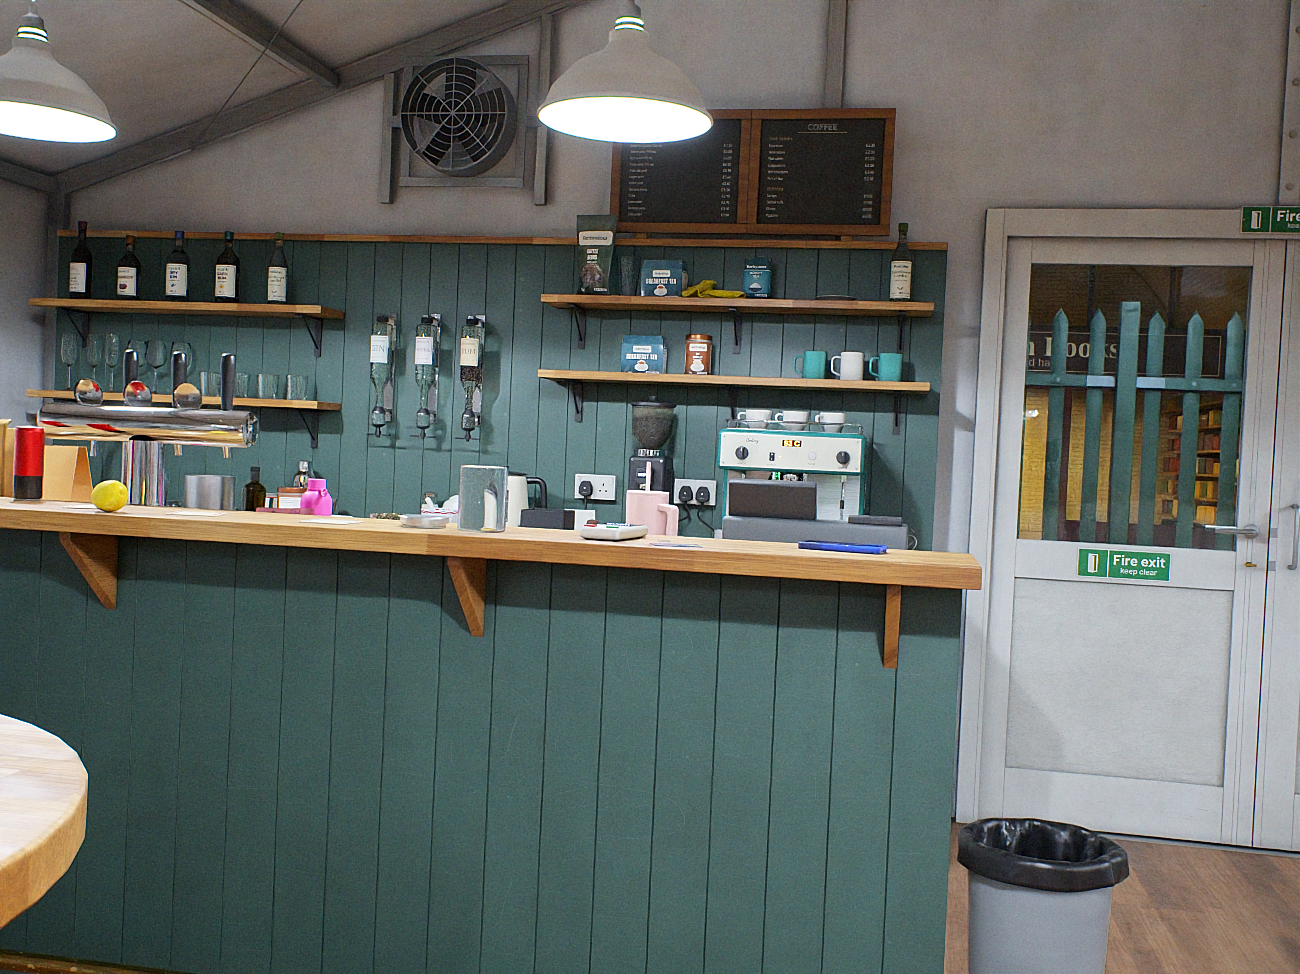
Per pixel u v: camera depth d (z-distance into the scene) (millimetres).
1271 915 3670
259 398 4841
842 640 2335
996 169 4437
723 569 2178
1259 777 4286
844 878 2341
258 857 2564
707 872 2391
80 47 4139
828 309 4261
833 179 4407
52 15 3906
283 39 4427
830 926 2347
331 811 2533
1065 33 4384
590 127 3049
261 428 4841
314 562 2531
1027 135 4415
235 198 4987
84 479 3162
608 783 2423
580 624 2429
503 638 2459
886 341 4390
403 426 4732
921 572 2115
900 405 4375
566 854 2441
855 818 2335
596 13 4699
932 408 4364
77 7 3906
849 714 2334
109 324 4956
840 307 4220
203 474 4890
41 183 4998
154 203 5054
